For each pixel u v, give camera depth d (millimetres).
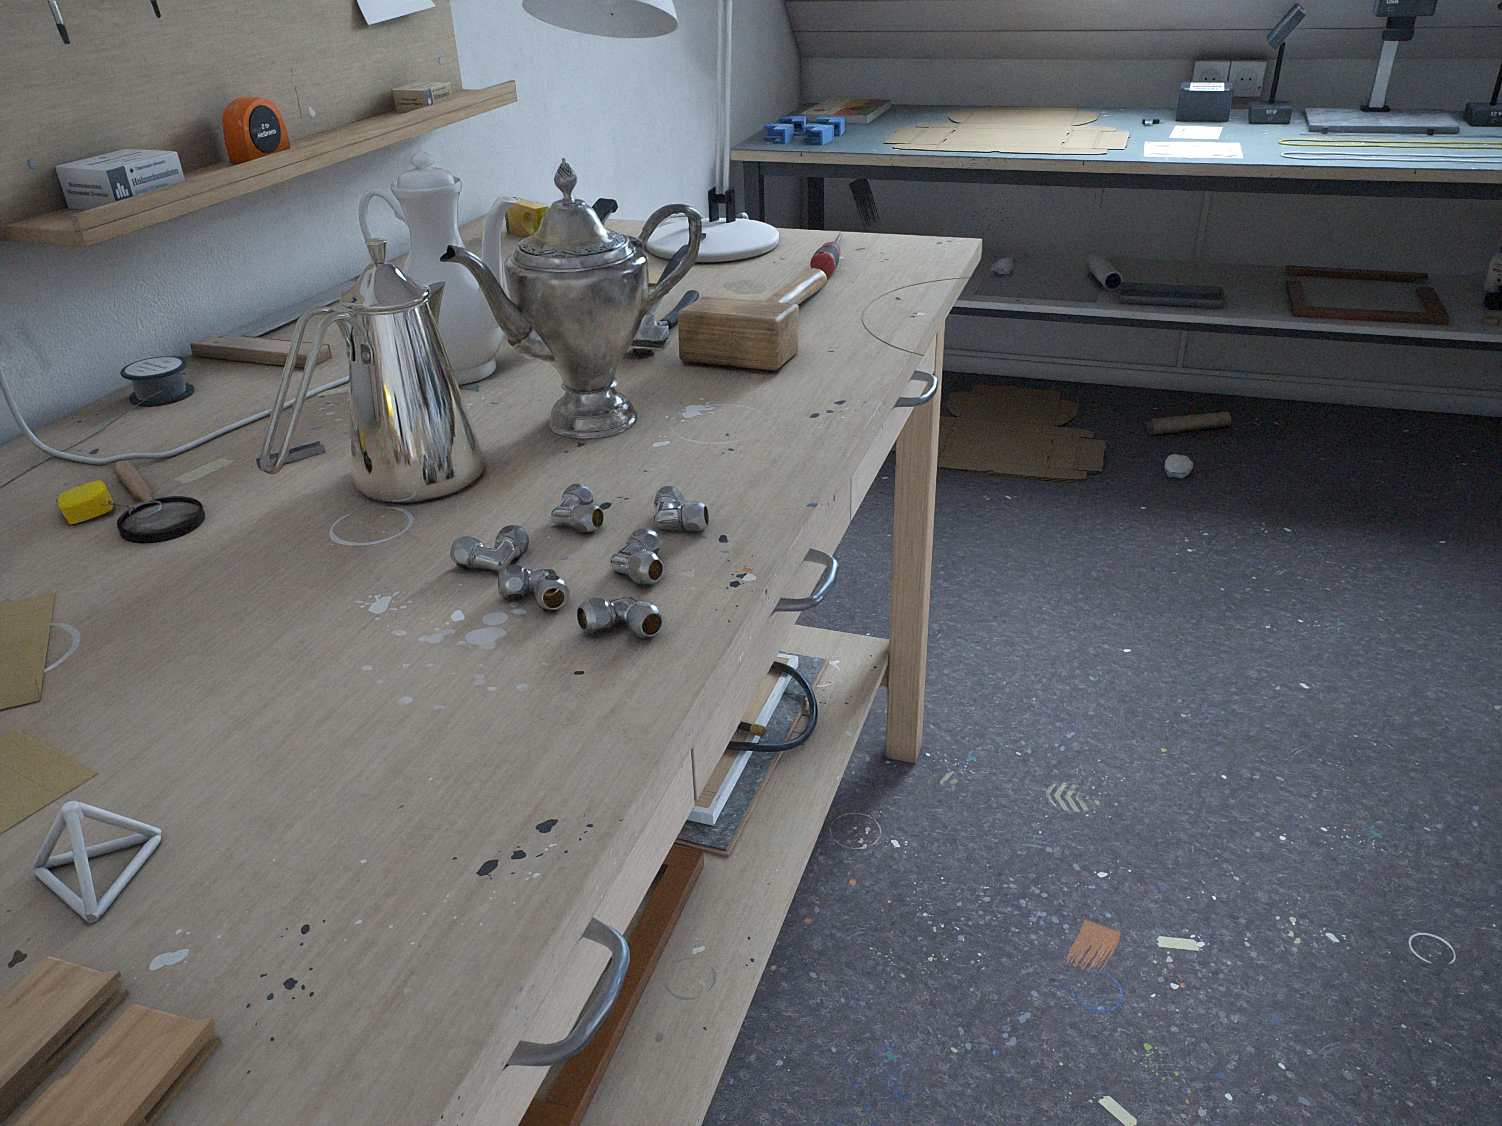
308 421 1186
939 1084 1532
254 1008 564
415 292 968
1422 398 3295
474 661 808
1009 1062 1557
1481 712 2156
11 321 1163
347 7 1512
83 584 918
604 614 821
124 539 980
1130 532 2775
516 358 1326
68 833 674
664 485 1035
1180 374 3476
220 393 1260
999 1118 1489
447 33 1720
